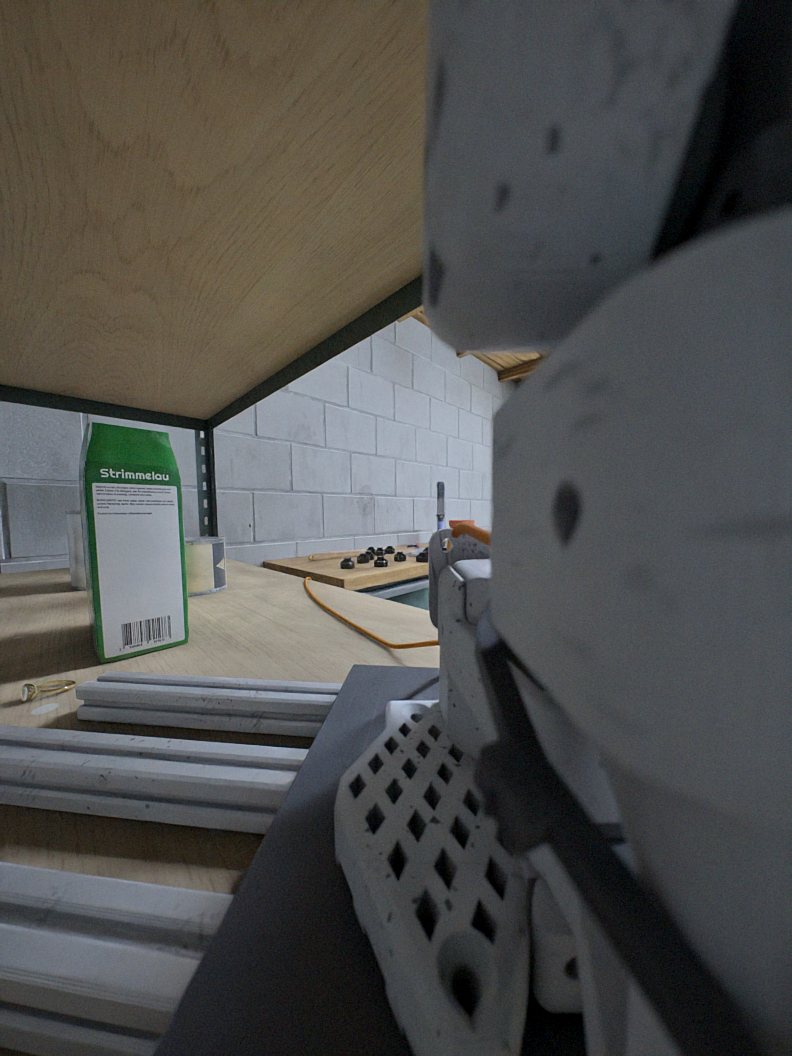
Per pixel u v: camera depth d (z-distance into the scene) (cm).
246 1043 5.4
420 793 8.6
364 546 170.6
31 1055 6.8
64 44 18.2
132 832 11.8
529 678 6.4
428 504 207.0
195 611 39.4
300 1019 5.7
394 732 11.0
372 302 41.8
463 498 235.6
